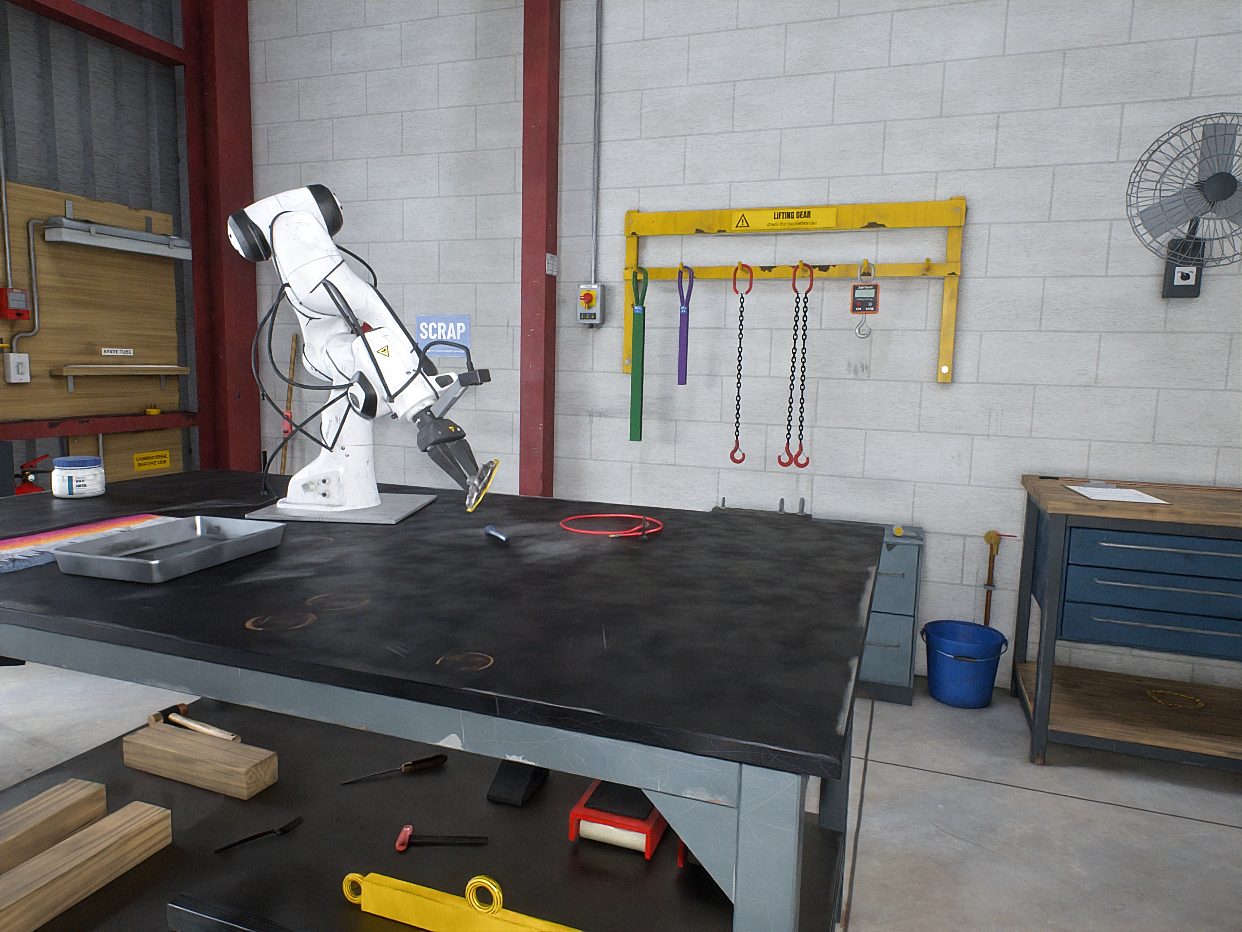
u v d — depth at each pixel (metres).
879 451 3.315
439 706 0.935
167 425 4.043
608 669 0.943
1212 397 2.912
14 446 3.482
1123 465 3.028
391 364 1.479
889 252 3.223
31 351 3.504
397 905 1.503
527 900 1.574
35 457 3.572
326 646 0.996
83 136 3.715
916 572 2.982
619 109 3.532
